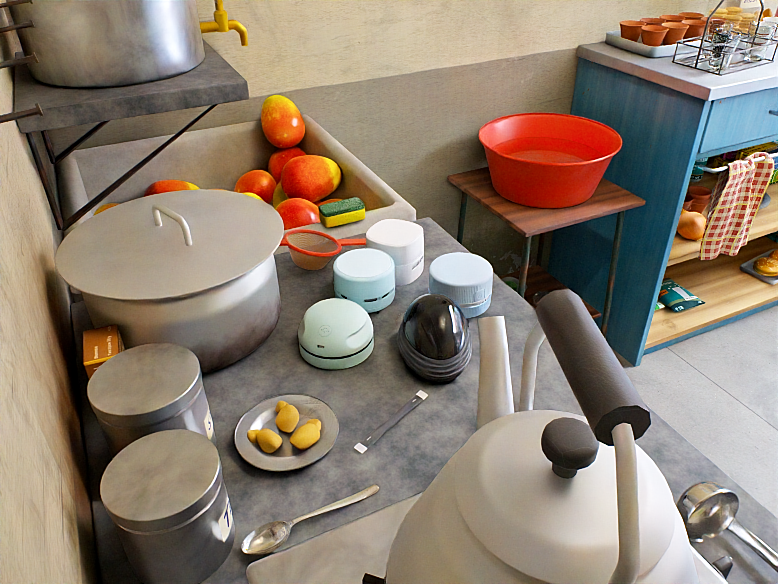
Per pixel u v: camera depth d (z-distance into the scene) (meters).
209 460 0.536
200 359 0.736
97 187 1.410
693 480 0.632
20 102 0.918
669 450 0.664
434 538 0.319
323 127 1.619
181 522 0.501
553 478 0.304
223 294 0.722
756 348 2.037
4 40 1.067
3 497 0.357
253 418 0.694
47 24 0.917
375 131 1.689
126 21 0.929
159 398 0.584
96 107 0.920
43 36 0.931
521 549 0.282
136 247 0.744
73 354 0.815
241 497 0.623
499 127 1.784
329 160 1.323
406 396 0.736
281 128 1.425
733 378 1.923
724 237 1.710
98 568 0.579
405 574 0.341
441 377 0.736
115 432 0.586
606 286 1.994
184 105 0.971
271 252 0.735
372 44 1.565
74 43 0.927
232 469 0.652
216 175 1.514
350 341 0.765
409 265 0.912
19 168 0.803
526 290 2.006
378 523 0.501
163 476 0.522
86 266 0.713
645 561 0.280
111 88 0.969
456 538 0.309
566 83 1.885
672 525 0.296
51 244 0.912
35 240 0.764
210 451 0.544
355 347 0.767
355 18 1.515
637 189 1.773
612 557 0.277
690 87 1.524
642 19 1.815
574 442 0.291
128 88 0.968
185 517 0.501
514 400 0.728
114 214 0.818
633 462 0.235
